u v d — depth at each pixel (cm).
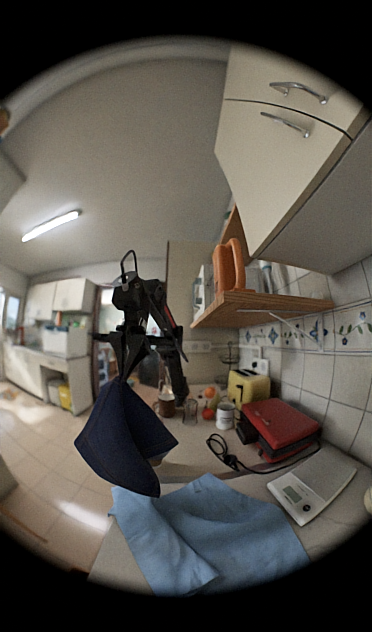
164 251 211.6
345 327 23.3
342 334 24.3
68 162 47.5
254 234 24.8
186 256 118.6
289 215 14.3
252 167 17.8
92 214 118.9
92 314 217.0
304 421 24.7
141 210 126.4
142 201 114.0
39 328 211.8
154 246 197.4
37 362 146.5
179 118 32.3
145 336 24.7
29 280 229.0
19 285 197.4
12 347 142.5
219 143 29.4
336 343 26.5
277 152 9.3
